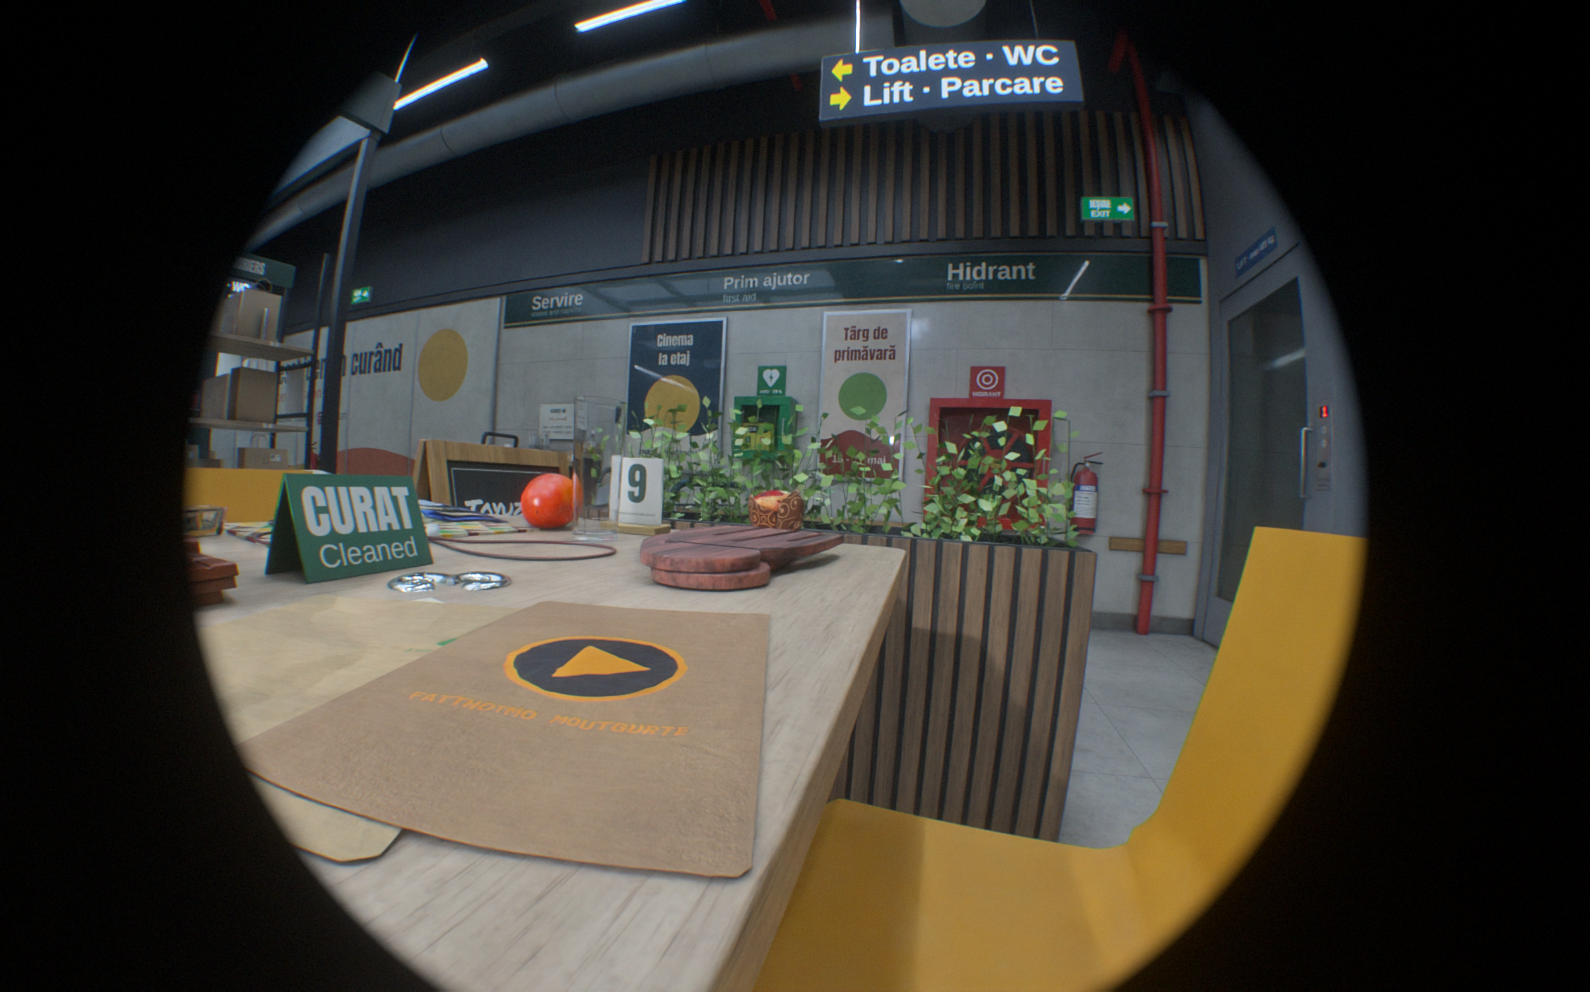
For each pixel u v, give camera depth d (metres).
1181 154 2.903
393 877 0.077
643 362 4.053
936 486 3.347
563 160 4.289
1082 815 1.215
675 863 0.090
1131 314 3.069
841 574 0.433
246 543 0.384
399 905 0.070
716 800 0.110
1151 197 2.926
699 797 0.111
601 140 4.169
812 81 3.618
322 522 0.294
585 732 0.138
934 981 0.335
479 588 0.301
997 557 0.996
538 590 0.313
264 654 0.158
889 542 1.068
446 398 4.700
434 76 3.215
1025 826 0.984
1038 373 3.251
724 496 1.388
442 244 4.729
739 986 0.079
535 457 1.501
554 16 3.344
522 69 3.931
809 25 2.759
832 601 0.327
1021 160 3.223
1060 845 0.480
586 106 3.366
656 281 4.034
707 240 3.901
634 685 0.174
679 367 3.961
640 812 0.104
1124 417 3.103
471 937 0.068
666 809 0.106
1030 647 0.980
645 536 0.643
